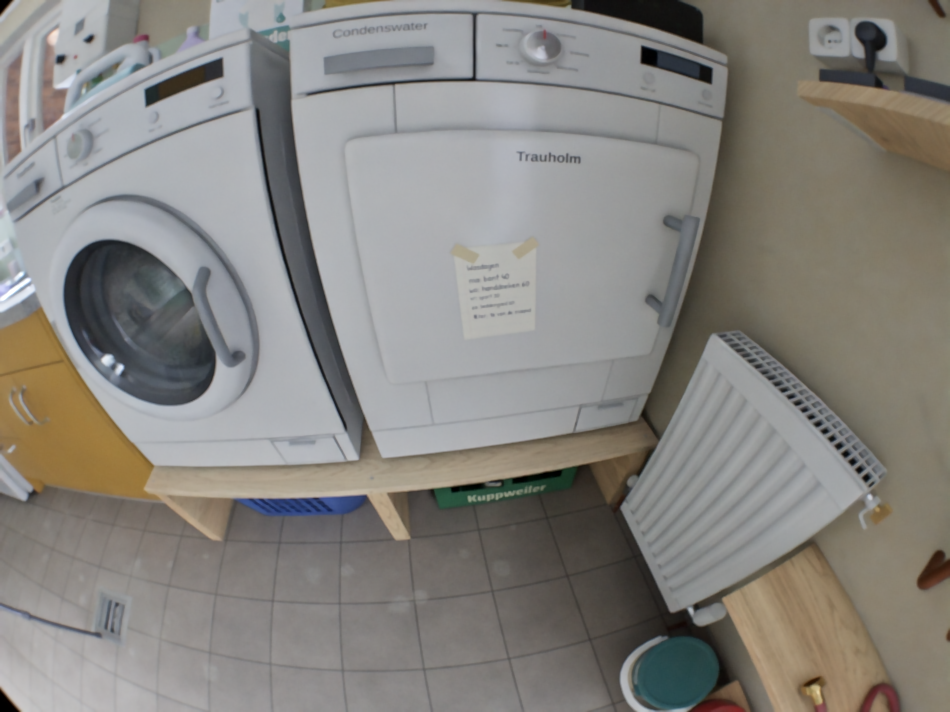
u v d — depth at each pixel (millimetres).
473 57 316
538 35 276
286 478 656
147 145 253
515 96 343
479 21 270
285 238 425
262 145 324
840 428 297
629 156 375
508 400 662
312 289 537
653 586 727
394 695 485
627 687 425
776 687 177
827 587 272
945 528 136
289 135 403
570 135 354
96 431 513
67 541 519
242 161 317
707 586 472
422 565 802
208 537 764
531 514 947
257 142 310
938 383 184
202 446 591
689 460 549
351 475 681
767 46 271
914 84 68
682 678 403
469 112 348
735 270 511
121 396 417
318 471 682
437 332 488
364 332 510
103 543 597
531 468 712
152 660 352
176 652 413
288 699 416
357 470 693
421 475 692
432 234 399
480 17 266
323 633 600
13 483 460
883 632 156
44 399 409
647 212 429
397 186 354
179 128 257
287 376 529
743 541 406
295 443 623
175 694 296
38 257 247
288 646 546
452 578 774
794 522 314
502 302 477
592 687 507
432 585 753
